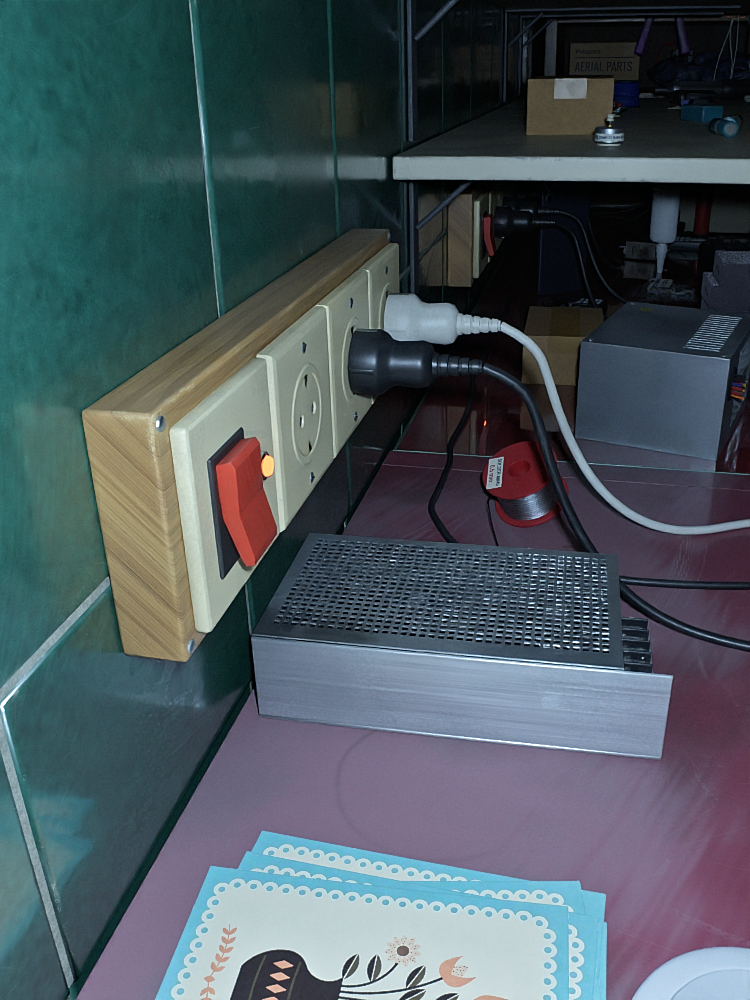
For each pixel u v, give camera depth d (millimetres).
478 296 1328
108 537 332
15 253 270
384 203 714
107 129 314
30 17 266
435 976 336
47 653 306
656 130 908
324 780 433
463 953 345
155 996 332
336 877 380
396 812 414
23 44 264
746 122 1004
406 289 818
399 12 715
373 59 648
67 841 324
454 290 1083
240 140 428
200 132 386
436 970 338
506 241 1607
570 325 948
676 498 693
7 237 266
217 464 340
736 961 319
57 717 313
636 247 1468
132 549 332
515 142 805
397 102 730
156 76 344
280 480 417
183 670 413
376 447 751
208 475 338
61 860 321
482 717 448
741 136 836
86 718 332
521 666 430
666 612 554
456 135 889
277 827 407
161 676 391
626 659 481
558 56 2006
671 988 307
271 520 372
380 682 451
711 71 1913
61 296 296
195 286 394
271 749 454
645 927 354
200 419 328
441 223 966
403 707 454
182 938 354
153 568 333
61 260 294
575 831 400
